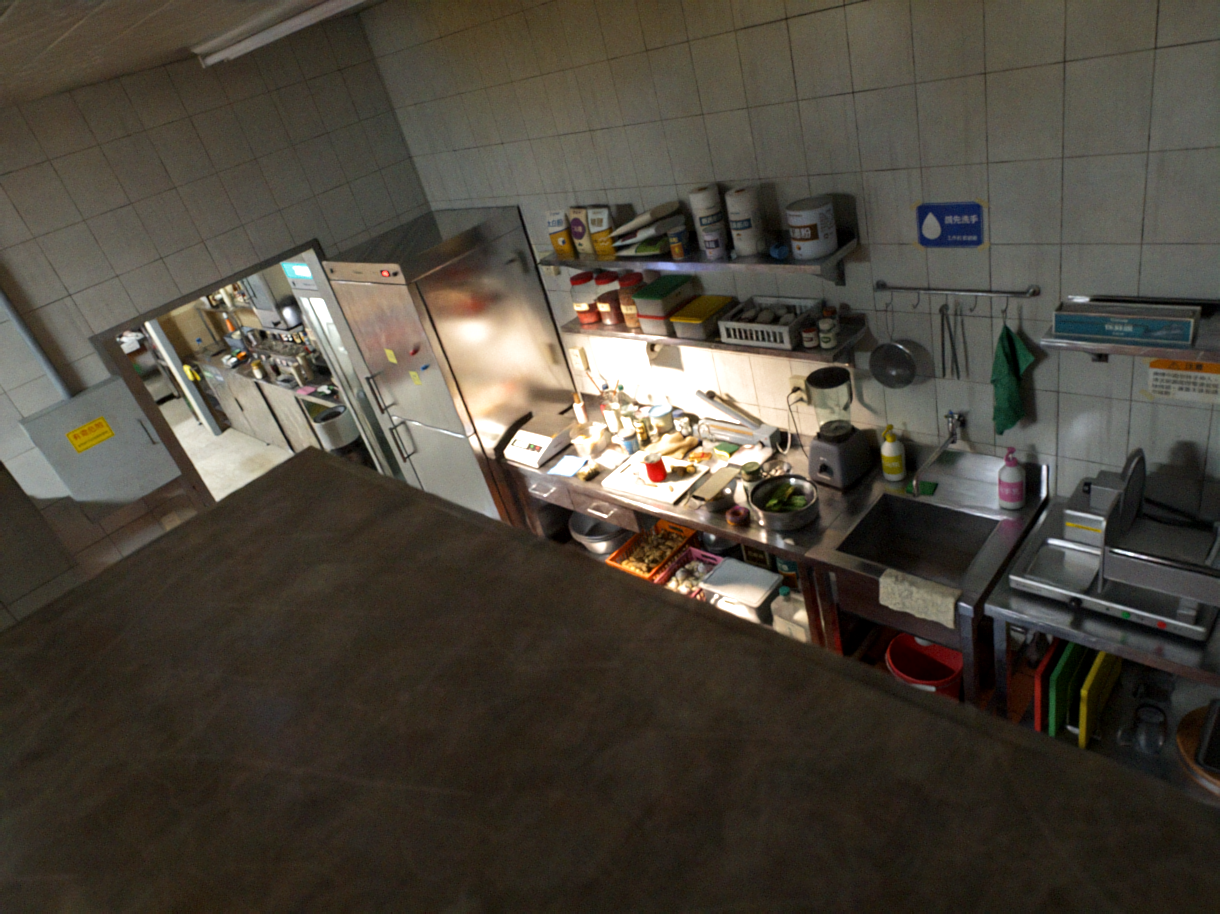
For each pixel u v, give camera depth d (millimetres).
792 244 2743
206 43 2892
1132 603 2219
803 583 2986
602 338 4061
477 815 369
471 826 364
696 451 3671
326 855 372
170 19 2077
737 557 3950
